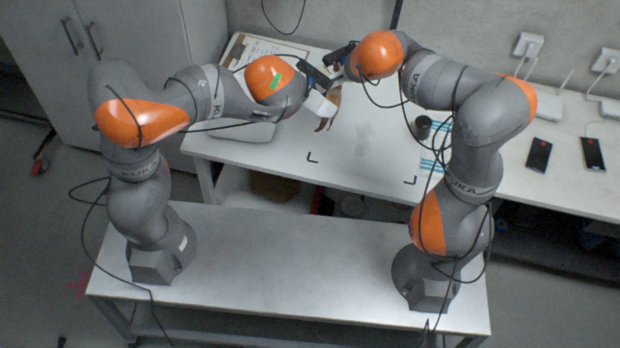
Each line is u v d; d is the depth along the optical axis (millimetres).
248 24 2326
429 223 1442
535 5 1927
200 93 1218
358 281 1808
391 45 1409
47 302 2351
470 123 1164
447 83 1277
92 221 2577
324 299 1767
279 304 1750
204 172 2122
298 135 2022
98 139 2605
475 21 2041
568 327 2406
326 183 1921
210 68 1257
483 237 1466
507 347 2343
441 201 1405
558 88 2183
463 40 2127
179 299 1743
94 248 2501
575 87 2189
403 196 1897
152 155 1322
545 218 2480
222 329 2323
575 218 2449
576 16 1925
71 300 2361
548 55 2091
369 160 1975
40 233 2529
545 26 1988
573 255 2383
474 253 1514
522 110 1175
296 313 1736
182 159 2573
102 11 1871
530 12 1955
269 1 2195
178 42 1909
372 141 2024
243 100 1287
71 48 2079
